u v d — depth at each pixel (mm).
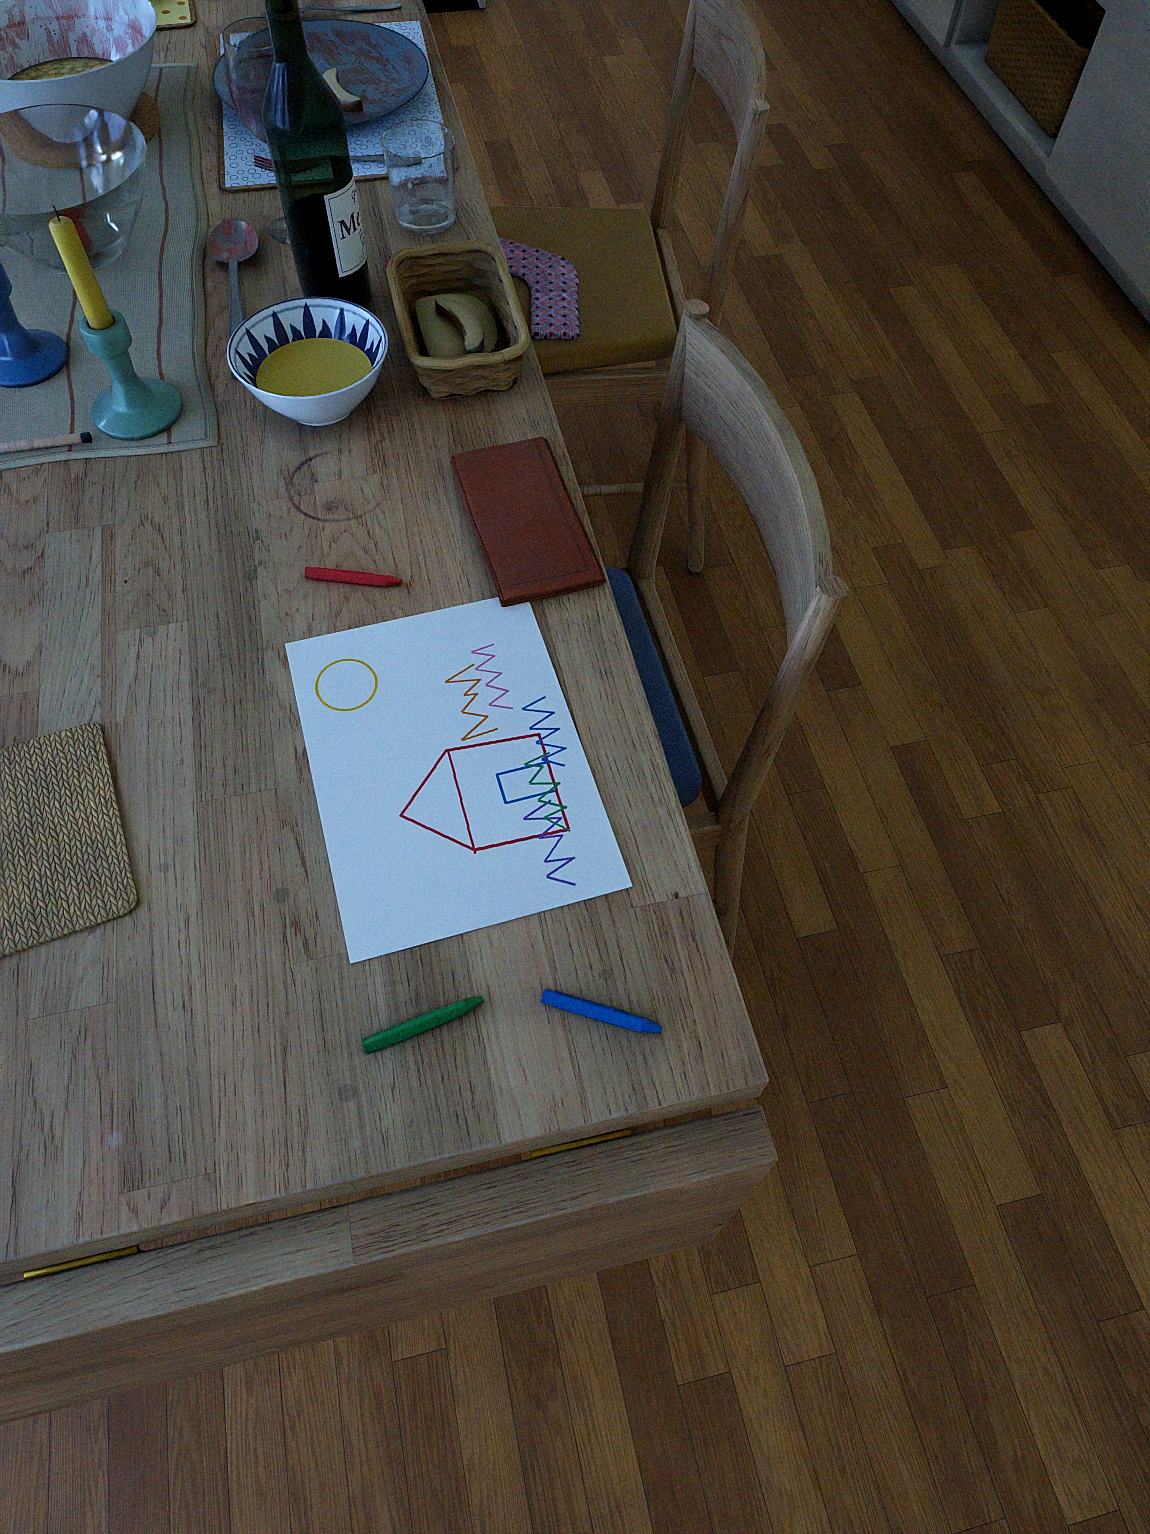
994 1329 1313
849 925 1592
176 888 781
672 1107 715
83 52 1320
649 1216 812
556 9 3075
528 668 893
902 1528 1205
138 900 776
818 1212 1379
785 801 1702
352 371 1039
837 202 2593
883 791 1716
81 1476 1212
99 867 785
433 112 1344
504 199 2565
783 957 1562
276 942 761
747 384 1023
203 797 822
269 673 885
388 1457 1228
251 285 1158
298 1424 1243
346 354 1053
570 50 2952
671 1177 725
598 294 1625
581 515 989
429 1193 716
